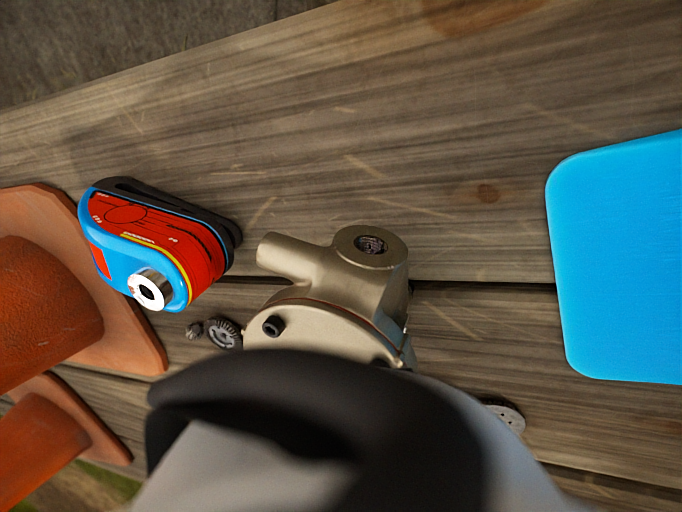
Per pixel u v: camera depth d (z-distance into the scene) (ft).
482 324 0.674
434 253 0.633
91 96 0.729
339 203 0.650
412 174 0.575
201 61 0.604
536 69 0.450
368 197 0.623
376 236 0.527
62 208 0.903
